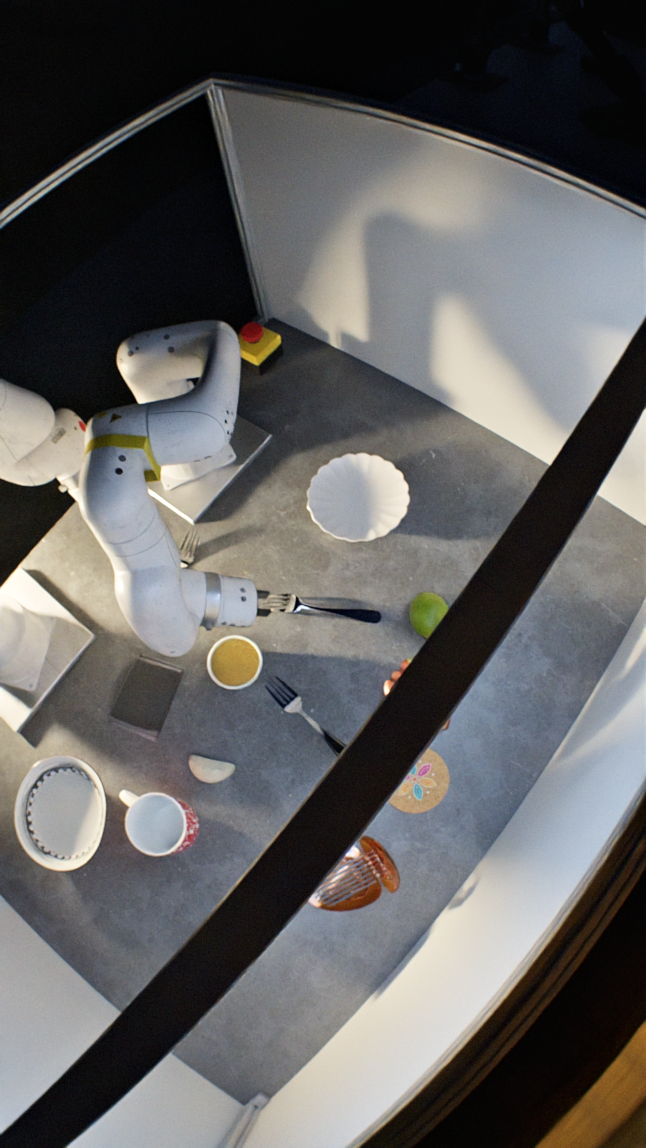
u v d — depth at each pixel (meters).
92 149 0.661
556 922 0.321
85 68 1.789
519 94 1.326
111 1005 0.768
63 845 0.863
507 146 0.585
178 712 0.941
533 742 0.879
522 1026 0.288
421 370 1.072
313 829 0.330
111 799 0.897
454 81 1.352
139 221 2.571
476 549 1.000
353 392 1.136
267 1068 0.724
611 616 0.938
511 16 3.625
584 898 0.314
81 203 2.272
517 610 0.367
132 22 1.760
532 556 0.378
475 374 0.987
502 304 0.820
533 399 0.942
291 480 1.075
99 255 2.499
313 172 0.815
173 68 2.106
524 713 0.896
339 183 0.806
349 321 1.084
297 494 1.064
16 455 0.774
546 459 1.041
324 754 0.901
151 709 0.932
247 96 0.738
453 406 1.097
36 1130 0.257
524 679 0.915
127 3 1.661
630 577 0.959
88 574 1.042
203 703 0.944
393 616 0.970
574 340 0.785
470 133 0.598
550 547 0.380
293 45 2.492
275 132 0.780
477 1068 0.280
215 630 0.986
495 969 0.410
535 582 0.372
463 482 1.047
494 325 0.866
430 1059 0.362
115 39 1.775
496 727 0.893
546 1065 0.313
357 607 0.981
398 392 1.128
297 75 2.680
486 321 0.870
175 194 2.633
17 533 1.975
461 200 0.707
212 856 0.856
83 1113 0.265
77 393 2.180
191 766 0.894
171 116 2.307
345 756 0.344
